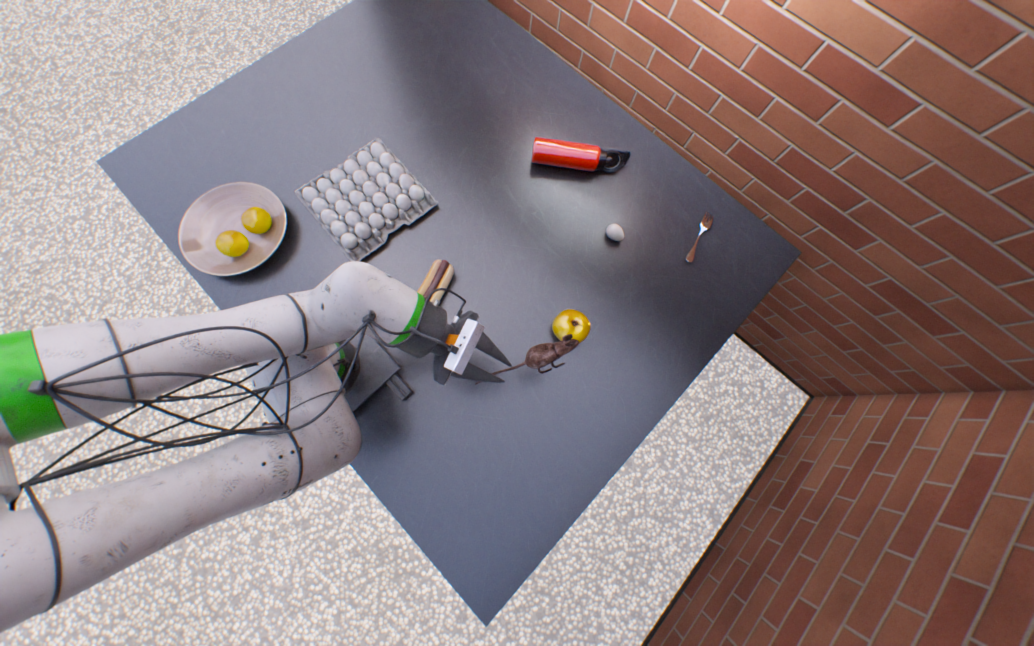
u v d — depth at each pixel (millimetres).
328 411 670
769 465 1612
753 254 1081
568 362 977
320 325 601
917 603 872
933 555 915
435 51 1233
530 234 1070
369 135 1137
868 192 942
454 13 1280
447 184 1103
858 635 918
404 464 896
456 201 1089
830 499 1255
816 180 1010
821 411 1599
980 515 899
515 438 921
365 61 1211
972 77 684
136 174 1072
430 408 933
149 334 466
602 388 962
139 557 421
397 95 1180
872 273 1088
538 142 1065
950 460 1043
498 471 900
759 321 1598
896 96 775
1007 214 786
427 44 1239
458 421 927
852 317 1248
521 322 1000
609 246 1070
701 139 1166
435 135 1146
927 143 794
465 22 1271
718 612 1281
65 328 426
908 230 940
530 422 933
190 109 1137
